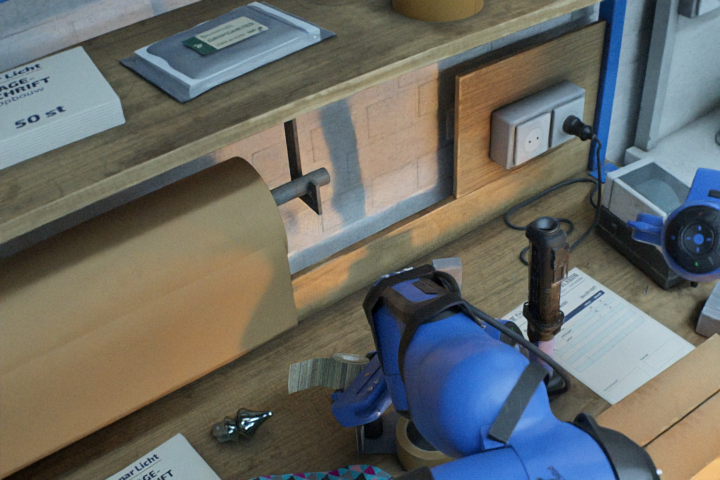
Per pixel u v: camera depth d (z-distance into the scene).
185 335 0.936
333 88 0.786
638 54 1.750
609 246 1.551
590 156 1.725
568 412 1.254
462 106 1.398
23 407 0.844
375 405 1.060
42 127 0.711
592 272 1.497
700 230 0.759
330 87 0.784
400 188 1.508
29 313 0.819
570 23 1.556
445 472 0.564
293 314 1.029
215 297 0.934
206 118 0.752
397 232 1.472
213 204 0.920
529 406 0.604
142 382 0.933
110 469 1.213
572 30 1.483
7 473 0.877
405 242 1.501
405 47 0.841
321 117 1.304
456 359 0.633
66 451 1.241
